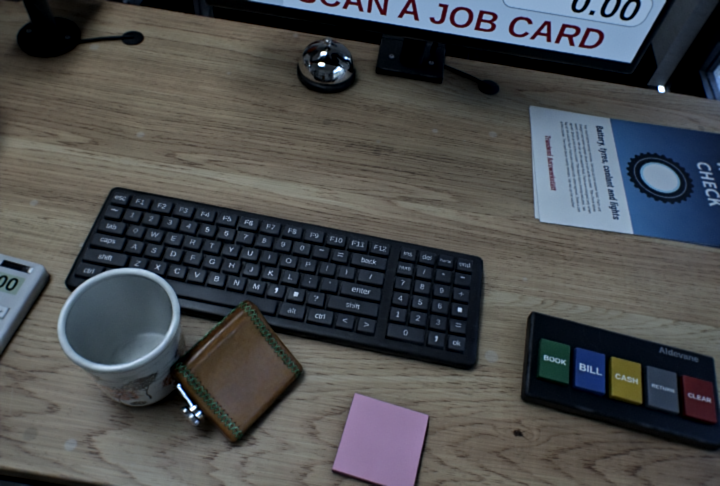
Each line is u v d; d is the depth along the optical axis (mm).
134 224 671
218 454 555
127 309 570
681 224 768
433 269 673
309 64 829
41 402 568
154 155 755
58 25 868
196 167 750
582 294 695
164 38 886
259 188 740
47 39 846
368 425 573
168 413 573
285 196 737
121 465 542
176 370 524
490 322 662
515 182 786
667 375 615
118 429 560
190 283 639
